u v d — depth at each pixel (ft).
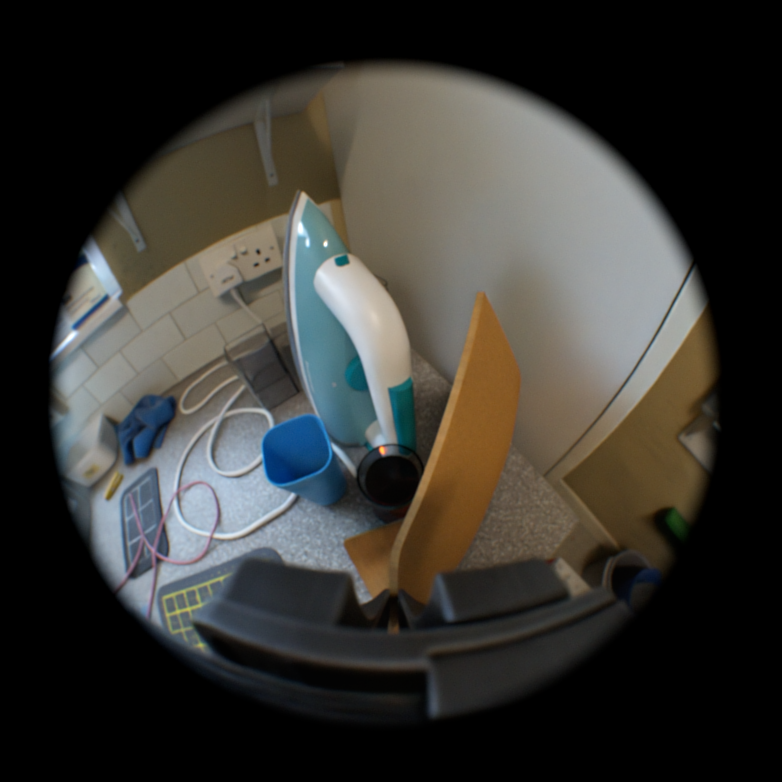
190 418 1.228
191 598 0.584
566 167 0.305
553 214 0.422
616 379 0.484
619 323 0.415
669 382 1.245
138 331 1.057
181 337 1.299
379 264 1.361
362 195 1.085
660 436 1.452
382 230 1.136
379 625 0.183
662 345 0.324
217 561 0.718
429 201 0.759
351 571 0.713
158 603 0.531
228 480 0.963
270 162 0.880
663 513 1.417
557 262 0.498
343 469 0.970
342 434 0.941
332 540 0.790
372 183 0.954
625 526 2.063
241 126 0.665
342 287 0.470
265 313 1.588
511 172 0.433
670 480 1.369
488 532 0.748
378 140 0.715
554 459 0.841
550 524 0.715
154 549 0.681
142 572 0.611
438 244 0.869
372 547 0.704
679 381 1.140
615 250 0.333
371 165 0.867
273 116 0.695
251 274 1.261
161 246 0.880
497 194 0.520
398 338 0.476
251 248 1.155
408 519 0.341
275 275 1.451
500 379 0.508
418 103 0.448
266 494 0.917
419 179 0.719
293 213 0.525
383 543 0.711
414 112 0.489
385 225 1.088
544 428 0.838
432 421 1.070
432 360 1.399
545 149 0.311
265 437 0.711
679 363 1.099
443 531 0.474
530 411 0.876
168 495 0.906
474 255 0.749
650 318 0.328
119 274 0.784
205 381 1.425
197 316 1.295
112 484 0.890
